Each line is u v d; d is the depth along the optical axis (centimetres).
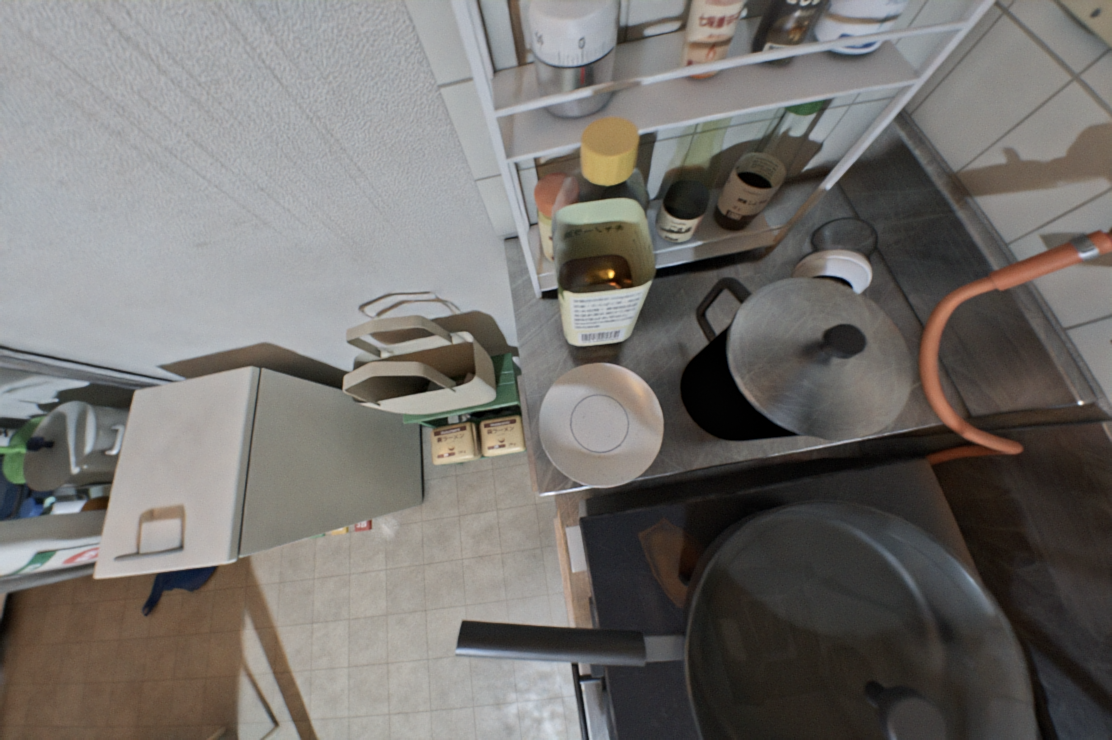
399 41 23.5
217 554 49.1
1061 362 24.9
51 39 19.3
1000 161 27.3
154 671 106.5
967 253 30.1
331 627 104.9
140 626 111.8
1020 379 27.7
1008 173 26.9
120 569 50.1
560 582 101.5
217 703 101.4
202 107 25.0
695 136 35.1
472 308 65.0
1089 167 22.0
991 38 25.8
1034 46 23.3
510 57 25.5
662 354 38.5
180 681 104.6
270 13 20.7
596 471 34.1
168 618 111.6
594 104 22.3
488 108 19.2
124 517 52.8
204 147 27.9
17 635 115.7
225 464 53.6
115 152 26.7
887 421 20.2
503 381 83.1
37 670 110.7
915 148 32.9
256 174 31.3
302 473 65.9
